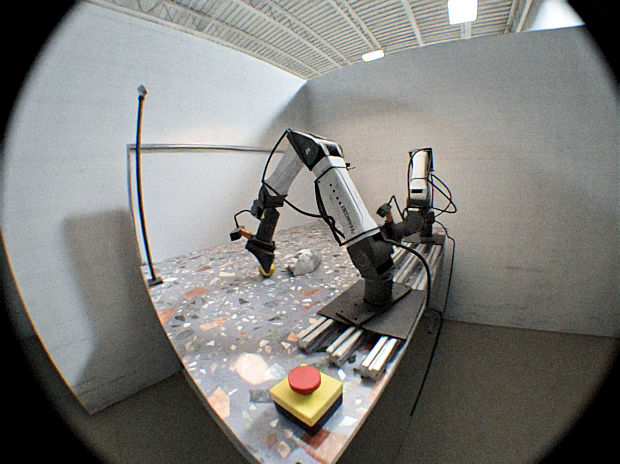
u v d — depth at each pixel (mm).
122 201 812
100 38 518
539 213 985
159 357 921
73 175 575
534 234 1024
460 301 1439
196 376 249
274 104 1689
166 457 449
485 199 1244
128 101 749
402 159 1600
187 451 506
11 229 351
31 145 394
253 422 183
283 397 188
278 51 4322
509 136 1042
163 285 591
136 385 752
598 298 693
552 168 877
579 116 676
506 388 683
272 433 170
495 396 667
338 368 291
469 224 1348
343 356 297
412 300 423
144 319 887
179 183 939
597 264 707
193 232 1023
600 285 688
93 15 446
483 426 538
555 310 914
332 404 195
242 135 1464
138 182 542
